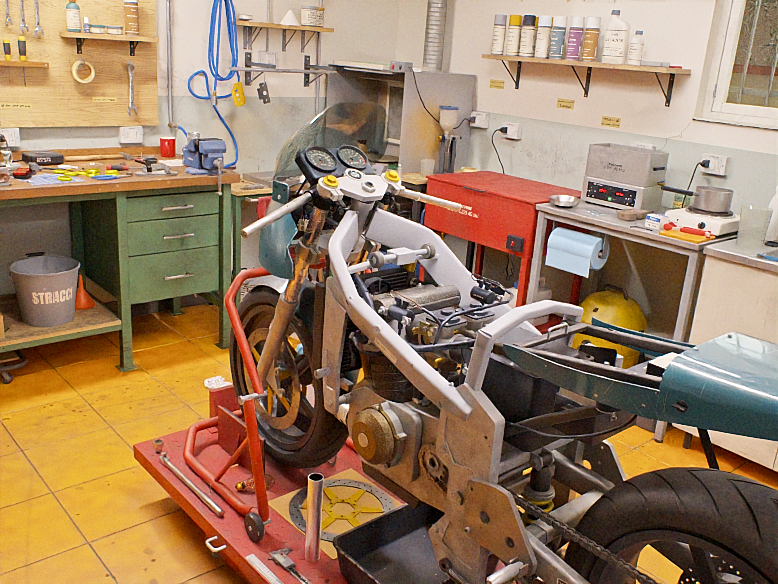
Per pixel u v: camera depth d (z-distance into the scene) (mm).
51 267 3490
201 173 3514
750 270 2815
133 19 3642
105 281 3688
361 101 4784
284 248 1933
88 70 3671
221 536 2123
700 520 1277
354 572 1929
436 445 1642
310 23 4243
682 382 1206
